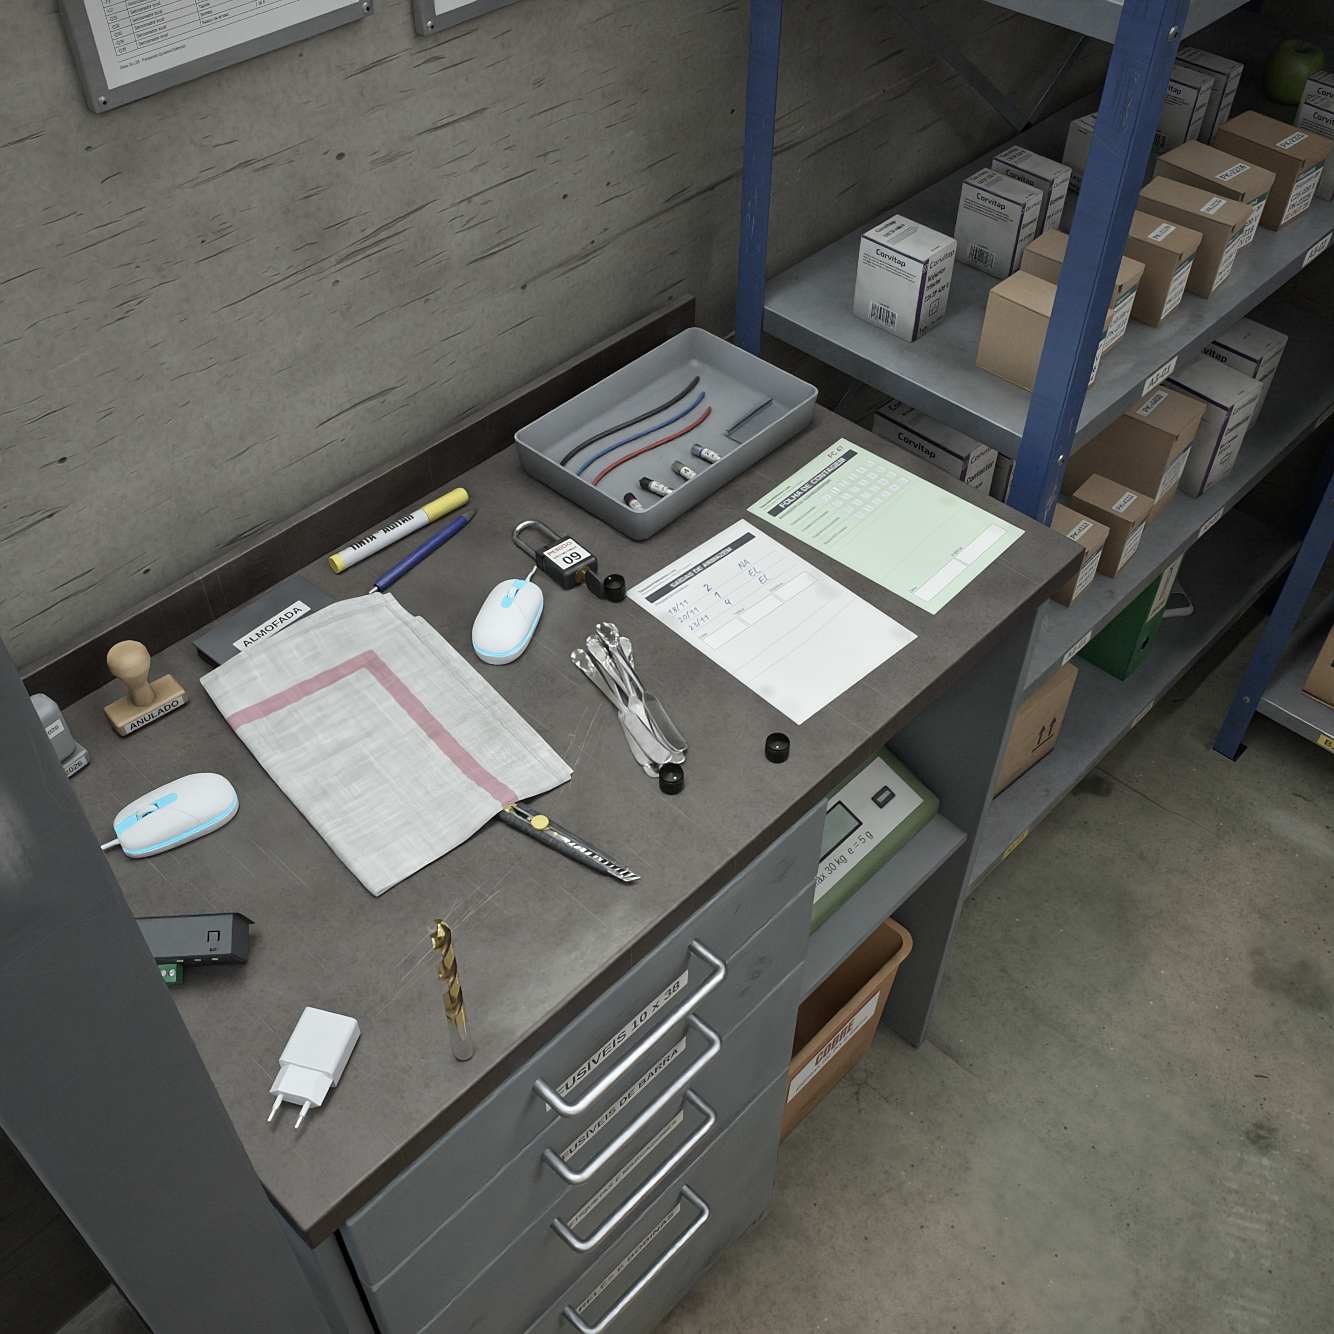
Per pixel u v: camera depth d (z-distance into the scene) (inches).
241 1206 17.97
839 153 63.97
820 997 77.16
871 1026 73.45
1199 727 92.71
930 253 54.93
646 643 46.99
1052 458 52.25
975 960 80.44
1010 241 59.17
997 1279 68.14
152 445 44.67
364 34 42.64
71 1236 63.49
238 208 42.54
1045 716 78.97
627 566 49.62
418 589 48.77
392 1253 37.70
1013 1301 67.43
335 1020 36.32
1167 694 94.75
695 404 55.83
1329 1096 74.74
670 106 54.17
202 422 45.64
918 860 61.87
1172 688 95.13
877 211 68.82
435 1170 36.98
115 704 44.12
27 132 36.75
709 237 60.14
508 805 41.62
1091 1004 78.50
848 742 44.01
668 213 57.34
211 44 38.69
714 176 58.28
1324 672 84.76
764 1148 60.49
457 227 49.37
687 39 52.96
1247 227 61.17
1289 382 82.46
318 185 44.22
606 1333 57.22
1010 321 53.72
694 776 43.04
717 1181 57.70
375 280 47.88
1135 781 89.54
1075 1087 75.06
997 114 72.44
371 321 48.69
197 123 40.13
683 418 55.42
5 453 41.04
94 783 42.79
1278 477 99.09
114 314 41.31
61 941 13.07
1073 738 84.22
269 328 45.67
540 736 43.98
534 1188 42.92
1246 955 80.71
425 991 37.88
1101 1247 69.21
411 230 47.91
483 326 52.86
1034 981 79.50
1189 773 90.01
